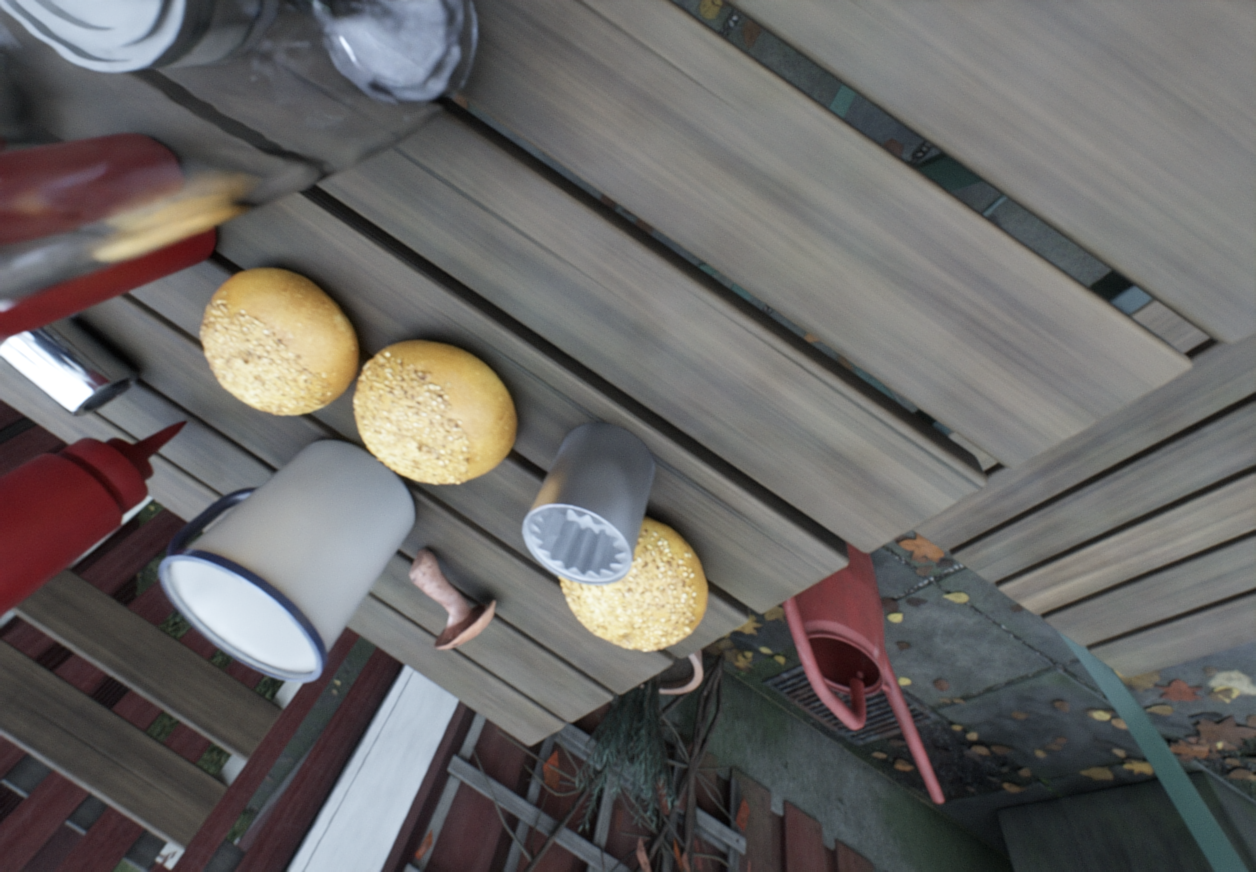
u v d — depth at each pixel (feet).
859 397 0.601
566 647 1.024
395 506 0.884
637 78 0.513
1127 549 1.542
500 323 0.715
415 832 3.179
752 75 0.483
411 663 1.259
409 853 3.104
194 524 0.883
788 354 0.601
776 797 4.338
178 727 3.007
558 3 0.503
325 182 0.681
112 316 0.960
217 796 2.158
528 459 0.846
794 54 2.513
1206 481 1.390
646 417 0.725
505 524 0.901
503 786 3.497
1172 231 0.445
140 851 2.684
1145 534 1.505
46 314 0.601
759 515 0.725
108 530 0.870
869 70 0.455
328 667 3.535
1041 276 0.489
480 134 0.596
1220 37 0.384
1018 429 0.562
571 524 0.711
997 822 4.771
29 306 0.576
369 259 0.719
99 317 0.974
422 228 0.669
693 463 0.717
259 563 0.703
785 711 4.943
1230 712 3.497
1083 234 0.465
